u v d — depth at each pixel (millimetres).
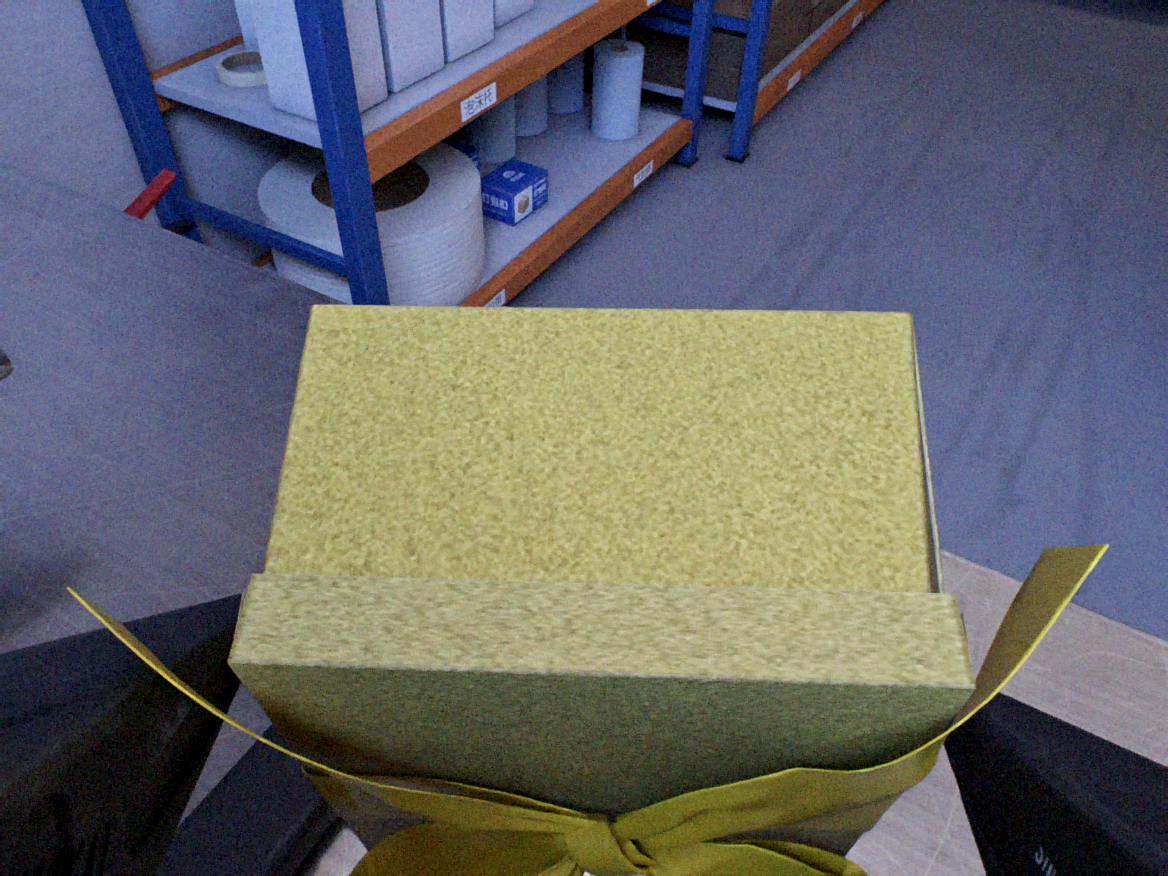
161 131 1342
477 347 97
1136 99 2519
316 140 1190
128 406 354
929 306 1780
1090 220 2033
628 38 2219
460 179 1529
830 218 2019
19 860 61
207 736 93
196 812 225
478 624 77
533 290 1796
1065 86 2576
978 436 1510
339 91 1068
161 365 372
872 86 2553
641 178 1963
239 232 1364
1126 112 2455
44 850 64
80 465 330
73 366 371
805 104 2457
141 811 79
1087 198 2106
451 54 1352
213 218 1378
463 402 93
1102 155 2267
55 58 1201
